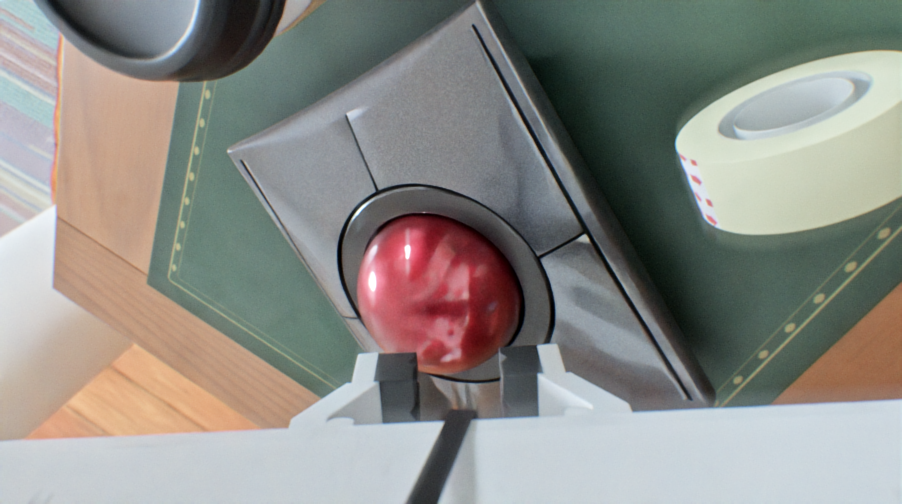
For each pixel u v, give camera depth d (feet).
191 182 1.089
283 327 1.162
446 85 0.749
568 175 0.749
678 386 0.821
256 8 0.497
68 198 1.228
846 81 0.611
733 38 0.700
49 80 4.880
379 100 0.791
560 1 0.749
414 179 0.792
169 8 0.498
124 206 1.180
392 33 0.841
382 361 0.640
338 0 0.849
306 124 0.855
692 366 0.813
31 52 4.810
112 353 4.749
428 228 0.790
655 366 0.815
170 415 6.274
